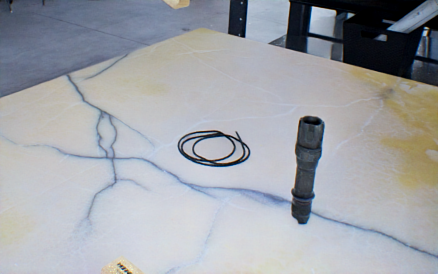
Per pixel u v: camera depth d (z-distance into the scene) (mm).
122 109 1032
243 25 2372
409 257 655
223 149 895
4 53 3536
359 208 748
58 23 4244
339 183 807
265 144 916
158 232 686
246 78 1205
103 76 1192
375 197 775
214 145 907
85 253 645
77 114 1006
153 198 757
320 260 645
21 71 3238
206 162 854
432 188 801
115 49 3678
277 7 4951
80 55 3541
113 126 963
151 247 659
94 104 1050
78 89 1118
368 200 767
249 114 1027
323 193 781
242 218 719
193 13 4658
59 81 1157
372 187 799
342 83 1192
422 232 702
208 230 693
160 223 704
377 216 732
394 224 716
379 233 697
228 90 1136
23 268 618
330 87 1168
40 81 3097
